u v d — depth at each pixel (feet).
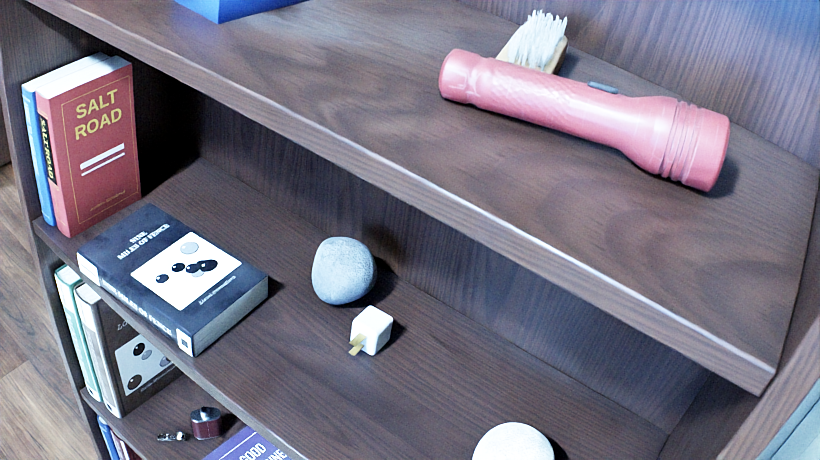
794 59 1.308
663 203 1.141
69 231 2.289
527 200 1.087
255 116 1.265
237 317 2.119
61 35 2.095
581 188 1.138
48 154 2.107
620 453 1.913
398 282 2.382
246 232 2.476
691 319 0.915
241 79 1.277
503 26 1.678
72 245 2.280
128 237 2.216
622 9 1.521
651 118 1.134
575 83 1.211
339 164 1.187
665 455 1.749
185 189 2.623
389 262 2.405
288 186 2.550
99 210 2.375
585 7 1.577
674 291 0.959
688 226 1.098
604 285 0.971
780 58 1.330
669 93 1.526
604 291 0.976
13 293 5.039
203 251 2.218
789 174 1.320
